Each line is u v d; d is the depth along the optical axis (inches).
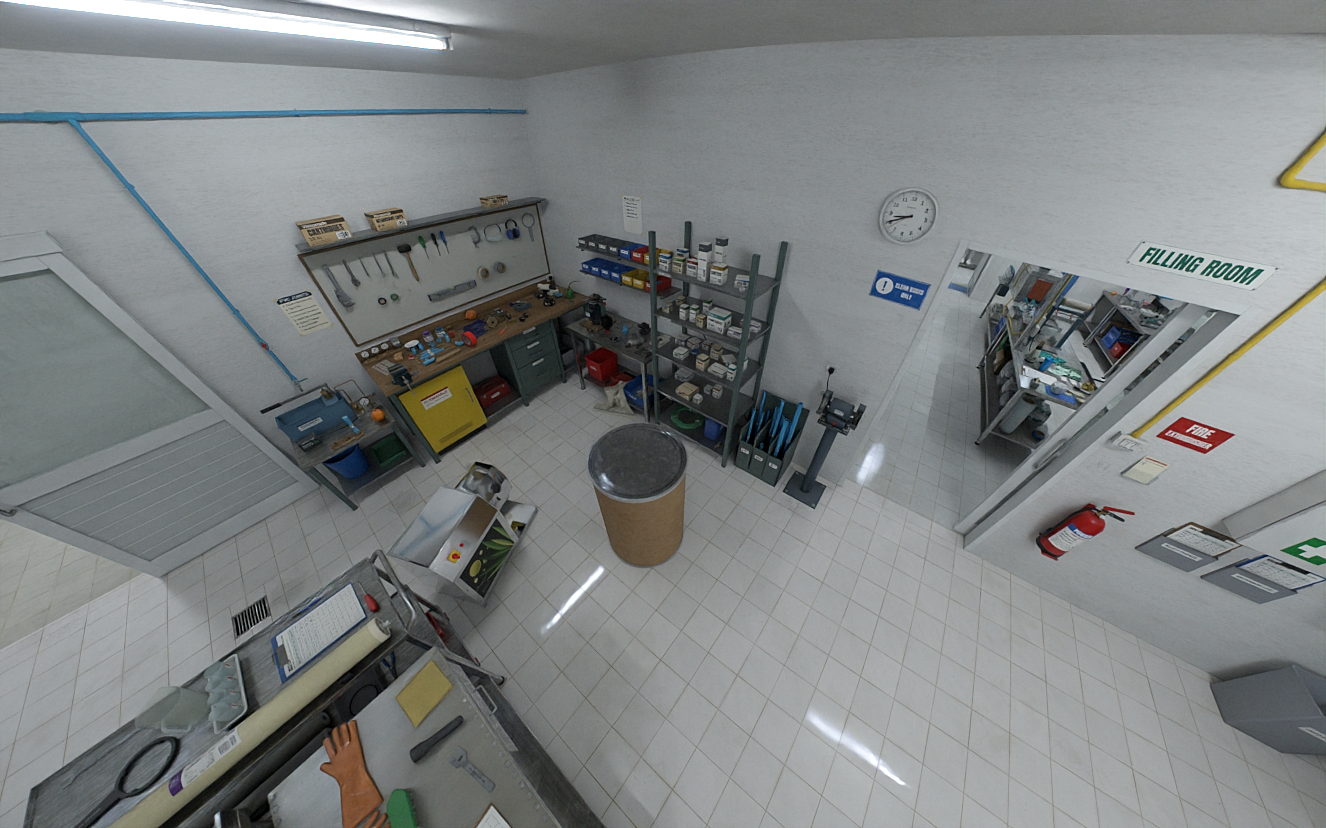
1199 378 47.65
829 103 60.83
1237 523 50.91
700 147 81.15
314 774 35.95
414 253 101.60
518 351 124.72
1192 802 51.09
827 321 86.22
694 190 88.75
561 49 66.96
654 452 76.96
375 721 40.76
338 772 36.11
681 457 76.27
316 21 39.07
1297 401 41.77
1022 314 147.03
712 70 69.51
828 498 108.84
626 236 112.31
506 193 117.77
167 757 33.50
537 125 108.83
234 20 33.57
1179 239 42.35
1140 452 57.29
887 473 116.91
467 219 110.32
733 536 98.33
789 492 110.10
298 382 87.01
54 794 30.11
